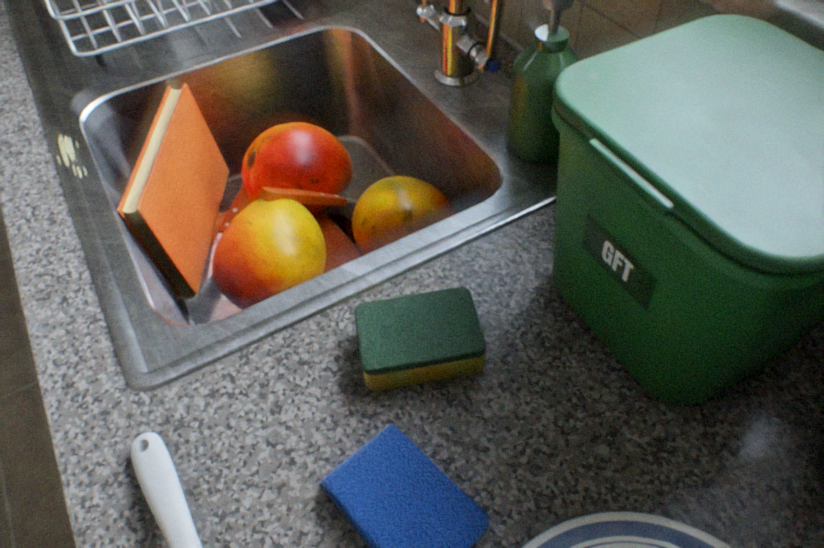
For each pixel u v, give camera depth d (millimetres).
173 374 496
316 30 838
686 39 440
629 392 477
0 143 702
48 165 675
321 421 470
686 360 417
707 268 350
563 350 503
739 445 447
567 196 453
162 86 779
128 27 869
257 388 490
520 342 510
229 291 654
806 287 353
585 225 447
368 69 849
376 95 857
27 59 808
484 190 696
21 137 708
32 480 1397
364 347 473
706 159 358
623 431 457
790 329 425
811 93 395
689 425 458
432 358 465
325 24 843
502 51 790
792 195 337
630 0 604
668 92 400
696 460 441
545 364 496
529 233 587
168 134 704
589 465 442
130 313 539
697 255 352
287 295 546
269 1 851
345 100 916
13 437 1466
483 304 536
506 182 630
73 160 675
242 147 889
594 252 452
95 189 643
